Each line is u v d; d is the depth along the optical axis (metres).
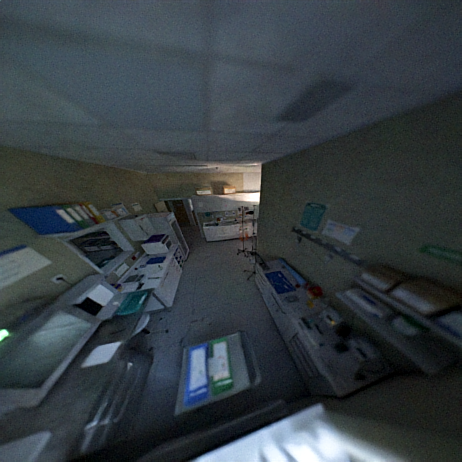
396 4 0.274
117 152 1.357
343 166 1.019
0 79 0.430
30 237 1.057
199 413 1.178
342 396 0.873
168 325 1.931
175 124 0.762
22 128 0.774
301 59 0.390
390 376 0.915
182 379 0.941
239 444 0.651
